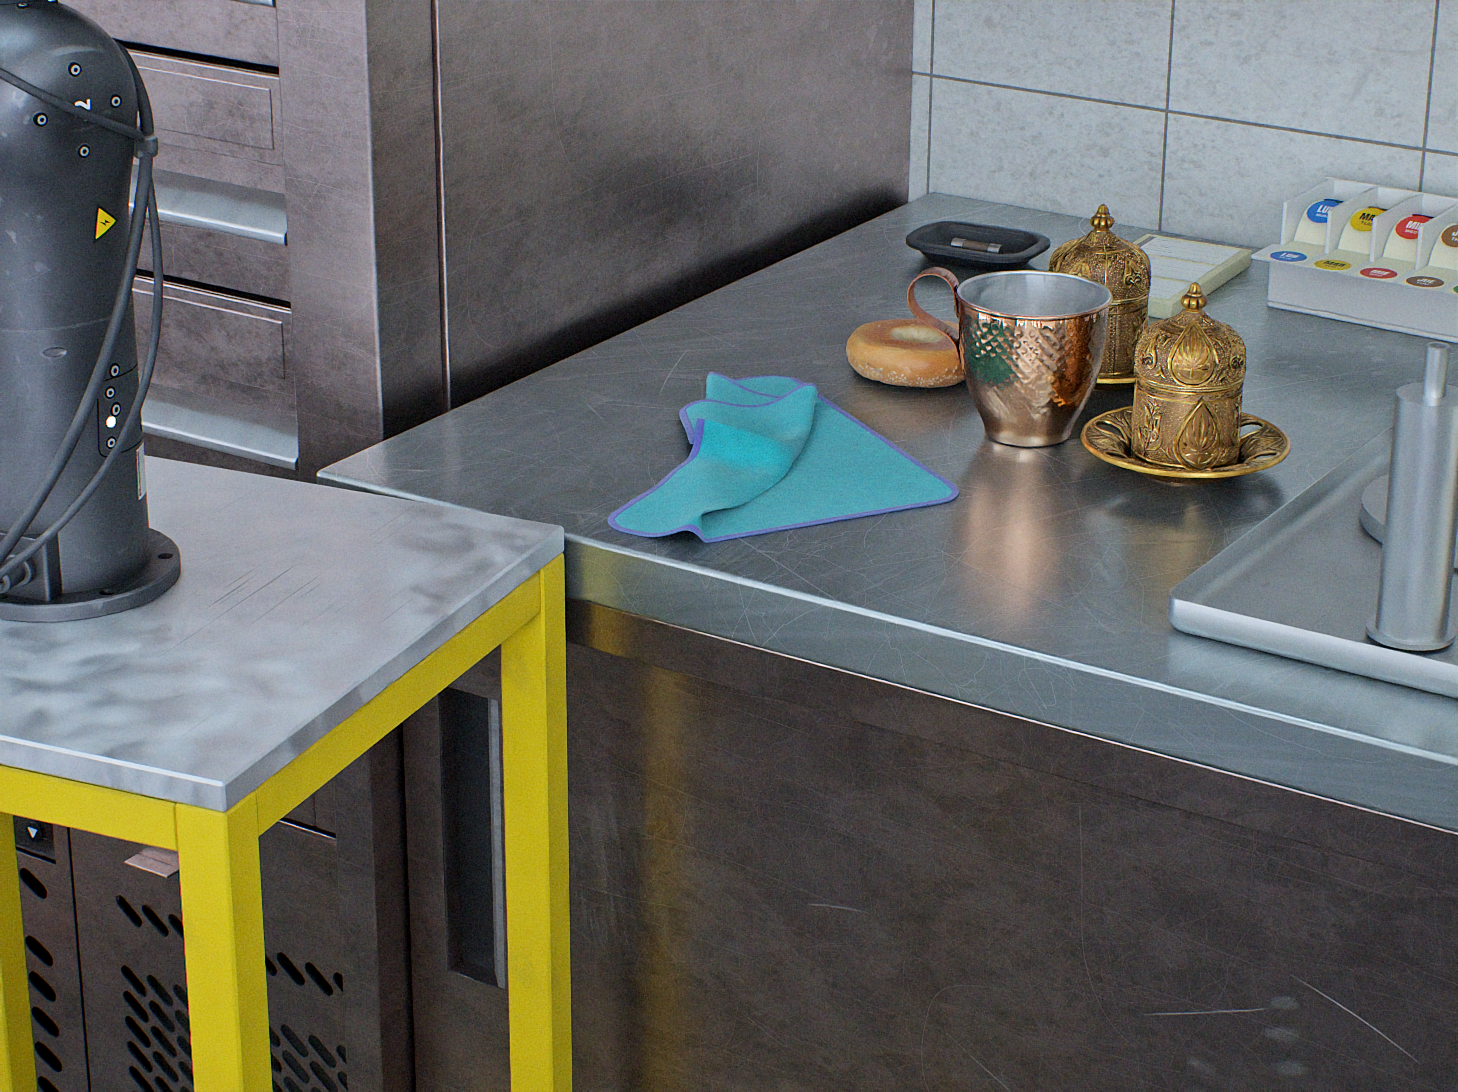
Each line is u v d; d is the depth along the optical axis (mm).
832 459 1884
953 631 1650
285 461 2012
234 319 2001
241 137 1948
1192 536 1775
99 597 1636
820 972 1818
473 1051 1999
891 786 1746
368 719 1583
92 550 1639
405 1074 2032
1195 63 2295
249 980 1509
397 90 1897
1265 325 2135
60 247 1574
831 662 1698
